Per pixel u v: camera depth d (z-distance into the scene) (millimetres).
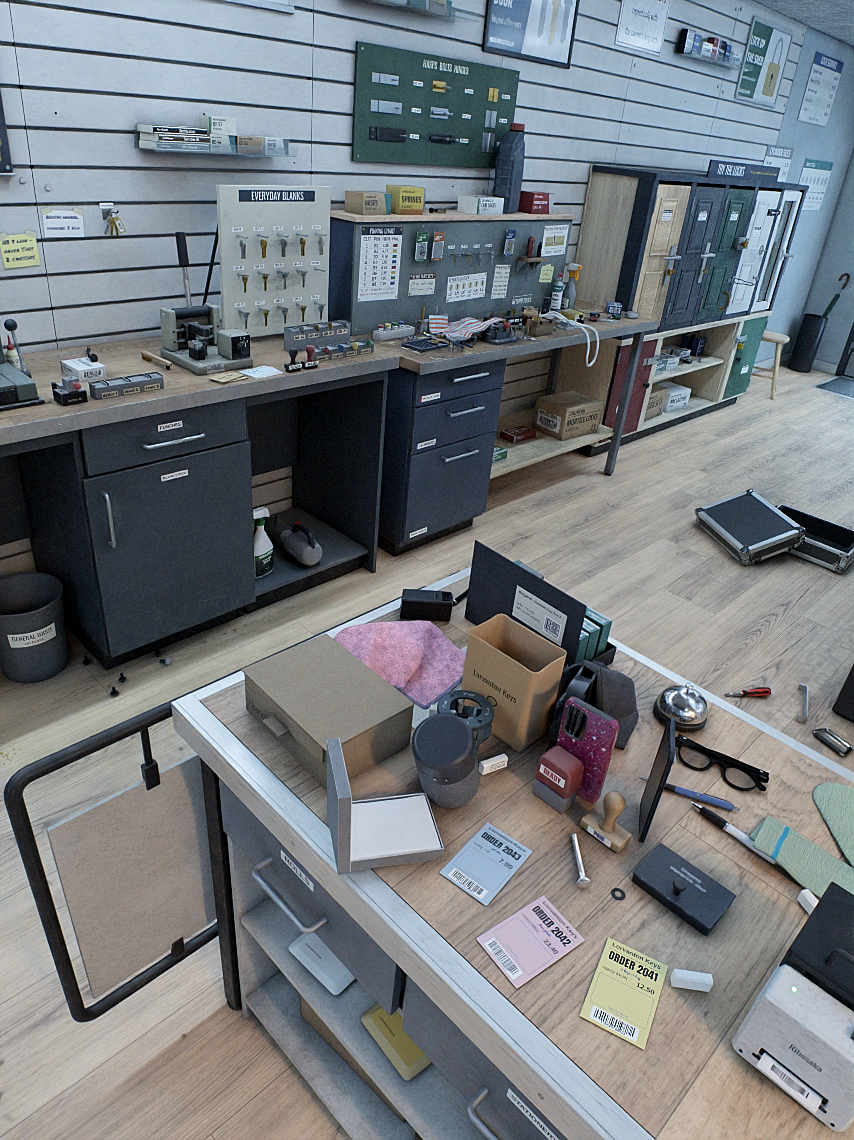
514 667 1056
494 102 3184
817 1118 706
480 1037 784
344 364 2476
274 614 2782
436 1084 1135
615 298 3966
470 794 992
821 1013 688
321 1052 1407
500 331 3055
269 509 3292
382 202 2828
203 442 2232
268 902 1381
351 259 2824
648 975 821
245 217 2389
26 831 1068
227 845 1278
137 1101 1378
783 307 6403
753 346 5328
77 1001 1298
